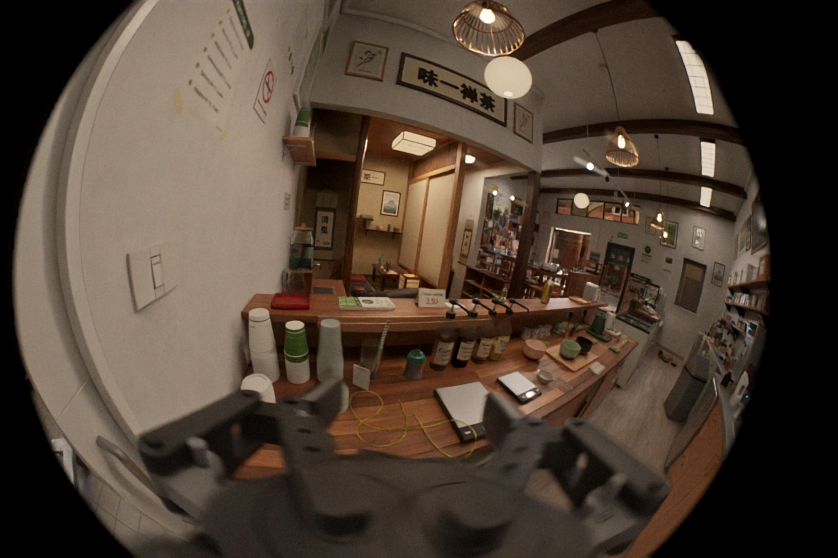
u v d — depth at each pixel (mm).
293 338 600
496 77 1198
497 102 1786
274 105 622
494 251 6127
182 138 210
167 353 232
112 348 110
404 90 1551
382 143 2931
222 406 56
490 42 1310
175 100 151
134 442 103
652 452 619
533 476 940
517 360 917
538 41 948
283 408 68
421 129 2008
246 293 681
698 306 1612
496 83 1249
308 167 2146
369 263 3981
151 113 117
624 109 1218
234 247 549
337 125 1779
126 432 97
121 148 92
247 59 291
